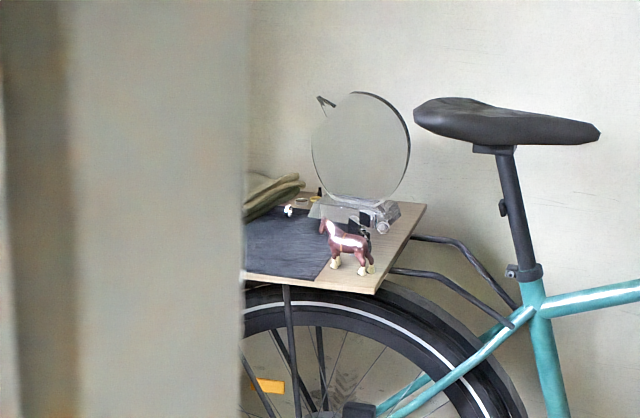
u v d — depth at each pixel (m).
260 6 2.381
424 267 2.499
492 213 2.412
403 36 2.324
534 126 1.976
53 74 0.154
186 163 0.178
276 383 2.332
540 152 2.337
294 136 2.467
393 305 2.191
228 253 0.194
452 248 2.465
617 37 2.214
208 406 0.201
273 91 2.442
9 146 0.161
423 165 2.414
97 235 0.164
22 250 0.167
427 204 2.443
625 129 2.274
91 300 0.167
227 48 0.179
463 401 2.223
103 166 0.162
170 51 0.168
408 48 2.331
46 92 0.155
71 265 0.164
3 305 0.150
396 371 2.611
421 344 2.190
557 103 2.291
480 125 1.980
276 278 2.035
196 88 0.175
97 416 0.175
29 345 0.173
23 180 0.162
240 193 0.192
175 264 0.182
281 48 2.403
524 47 2.268
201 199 0.183
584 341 2.463
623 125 2.273
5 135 0.161
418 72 2.343
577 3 2.211
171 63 0.169
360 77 2.380
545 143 1.988
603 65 2.240
